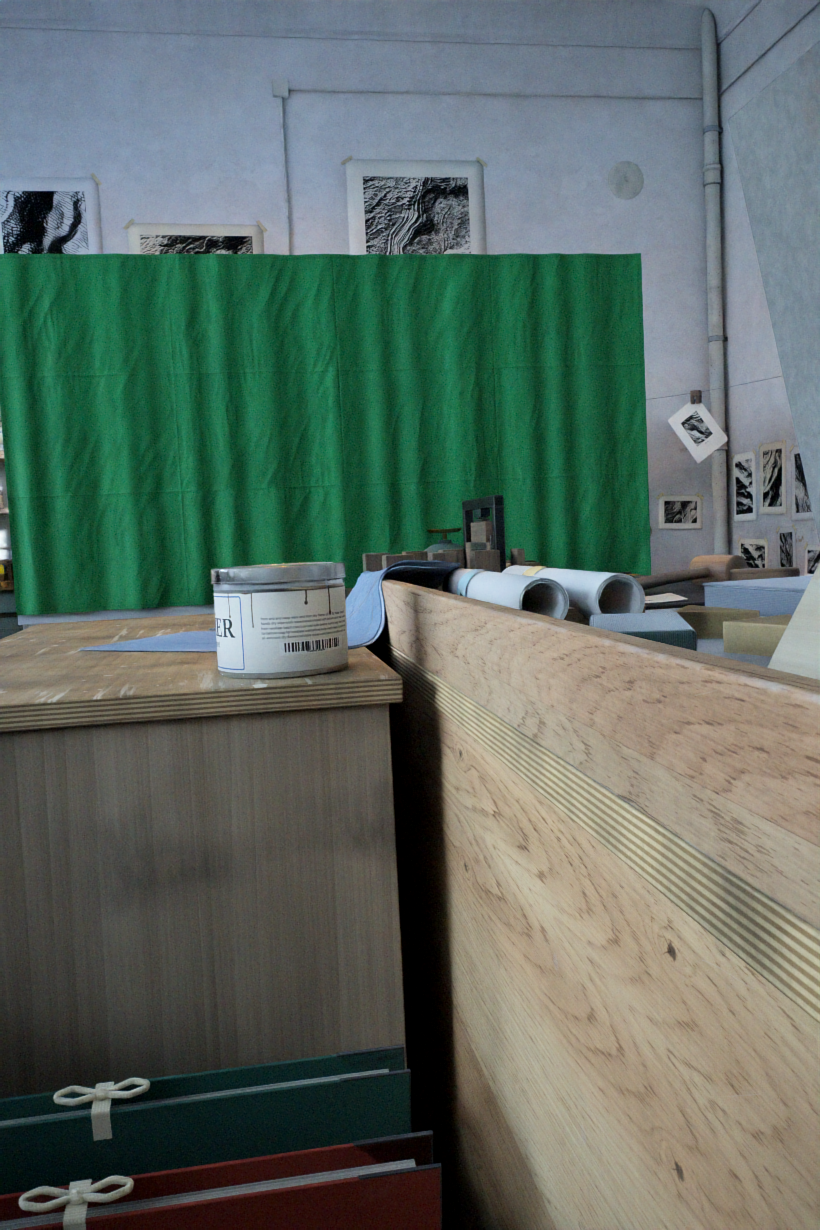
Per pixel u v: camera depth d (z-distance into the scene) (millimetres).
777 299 401
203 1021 940
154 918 927
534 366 3223
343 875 953
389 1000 968
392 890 961
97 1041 925
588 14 5827
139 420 3027
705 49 5919
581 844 577
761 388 5713
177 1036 937
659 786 449
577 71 5895
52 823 907
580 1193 620
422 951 1170
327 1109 752
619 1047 535
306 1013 955
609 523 3298
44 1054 919
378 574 1342
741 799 374
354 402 3139
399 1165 665
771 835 354
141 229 5560
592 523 3285
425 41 5739
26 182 5451
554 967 645
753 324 5759
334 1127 757
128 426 3018
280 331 3087
